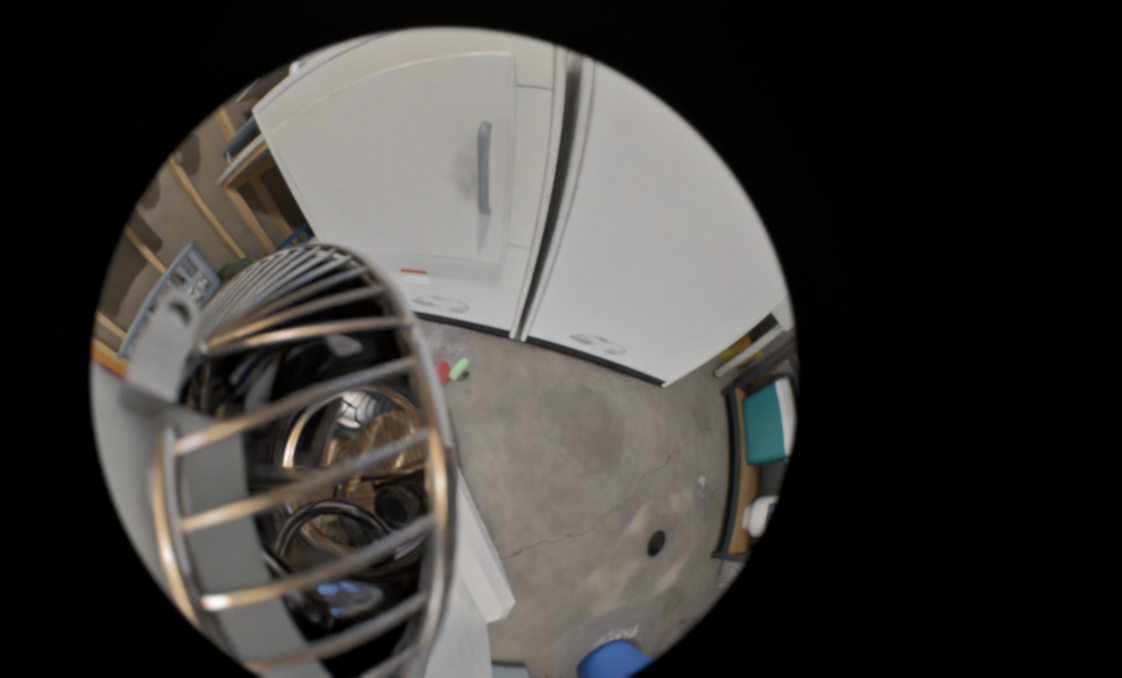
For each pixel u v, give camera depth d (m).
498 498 0.548
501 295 0.562
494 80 0.088
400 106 0.148
